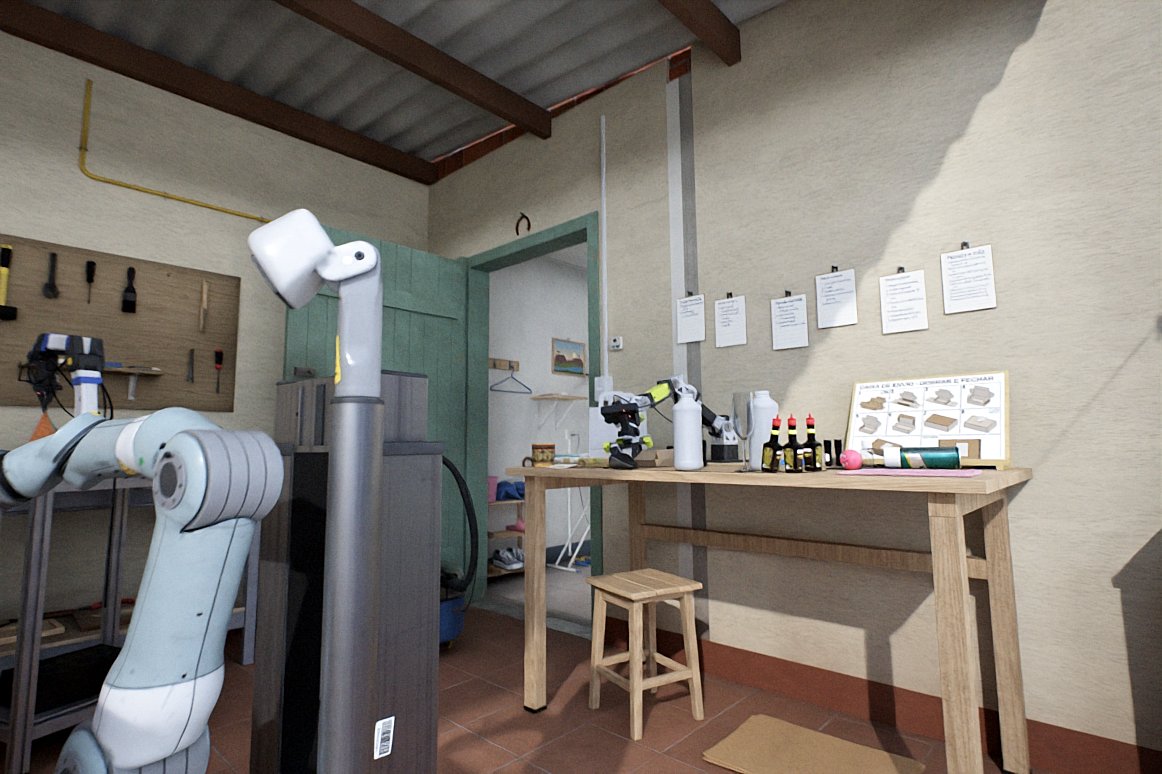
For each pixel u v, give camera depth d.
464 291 3.671
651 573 2.221
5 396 2.492
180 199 3.020
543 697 2.102
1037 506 1.739
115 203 2.836
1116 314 1.653
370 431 0.596
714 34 2.367
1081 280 1.710
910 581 1.947
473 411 3.667
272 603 0.772
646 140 2.849
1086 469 1.671
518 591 3.819
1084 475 1.673
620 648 2.726
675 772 1.690
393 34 2.616
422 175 4.038
